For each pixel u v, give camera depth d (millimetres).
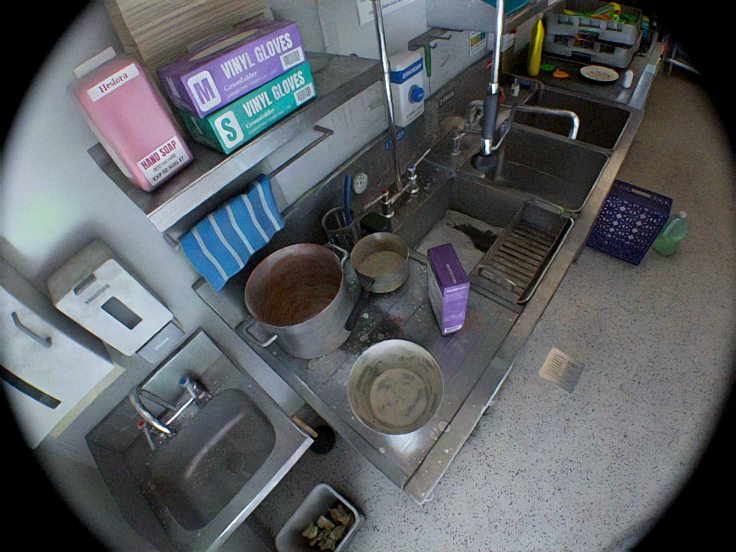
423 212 1198
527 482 1336
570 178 1358
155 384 839
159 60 463
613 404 1456
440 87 1274
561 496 1275
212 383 930
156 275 741
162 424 686
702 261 1811
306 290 1013
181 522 720
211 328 937
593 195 1067
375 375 807
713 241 1878
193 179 465
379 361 800
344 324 848
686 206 2091
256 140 509
